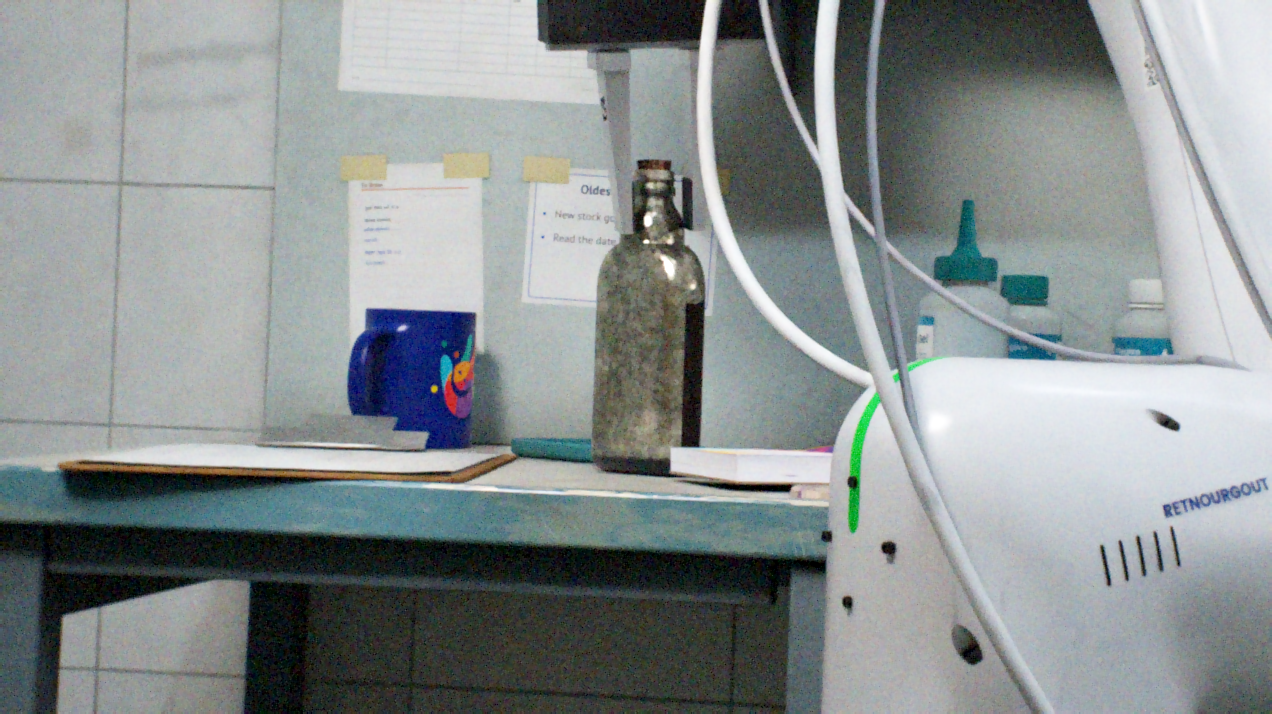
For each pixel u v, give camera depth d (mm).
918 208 1973
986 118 1967
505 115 2023
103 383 2086
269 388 2046
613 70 1610
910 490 929
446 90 2029
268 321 2067
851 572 950
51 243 2095
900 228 1974
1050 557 915
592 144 2012
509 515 1468
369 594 2049
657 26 1607
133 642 2077
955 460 923
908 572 928
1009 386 941
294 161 2047
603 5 1598
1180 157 1118
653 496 1457
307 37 2048
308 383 2041
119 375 2084
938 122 1972
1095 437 935
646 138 2006
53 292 2094
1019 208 1961
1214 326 1076
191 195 2079
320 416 1808
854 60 1983
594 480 1566
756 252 1991
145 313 2082
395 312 1912
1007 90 1965
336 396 2038
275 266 2048
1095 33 1956
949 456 924
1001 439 924
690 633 2010
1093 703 918
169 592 2073
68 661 2084
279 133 2050
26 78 2101
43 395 2093
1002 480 918
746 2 1618
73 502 1506
